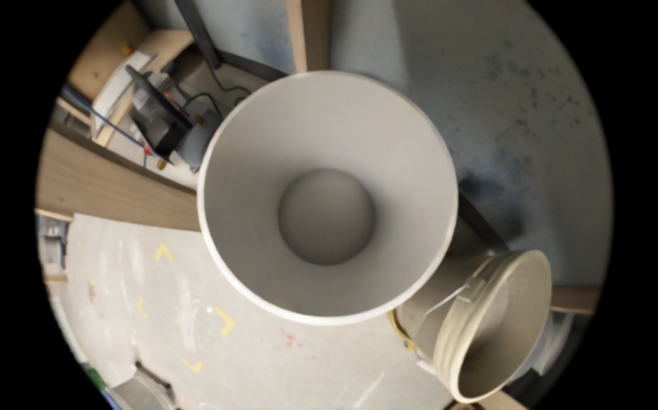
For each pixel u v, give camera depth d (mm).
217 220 234
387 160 375
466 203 573
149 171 244
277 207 552
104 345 502
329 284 337
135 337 556
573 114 85
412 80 352
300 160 486
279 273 316
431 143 235
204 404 514
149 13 404
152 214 272
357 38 328
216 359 571
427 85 335
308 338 596
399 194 382
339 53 405
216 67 744
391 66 353
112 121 442
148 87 238
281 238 541
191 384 536
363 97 267
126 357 517
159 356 551
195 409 499
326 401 548
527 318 233
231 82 739
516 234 446
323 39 347
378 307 193
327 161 529
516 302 291
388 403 539
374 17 249
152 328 576
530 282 252
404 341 590
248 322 602
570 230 208
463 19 143
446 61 248
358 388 559
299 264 465
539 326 182
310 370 575
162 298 603
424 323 330
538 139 198
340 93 270
